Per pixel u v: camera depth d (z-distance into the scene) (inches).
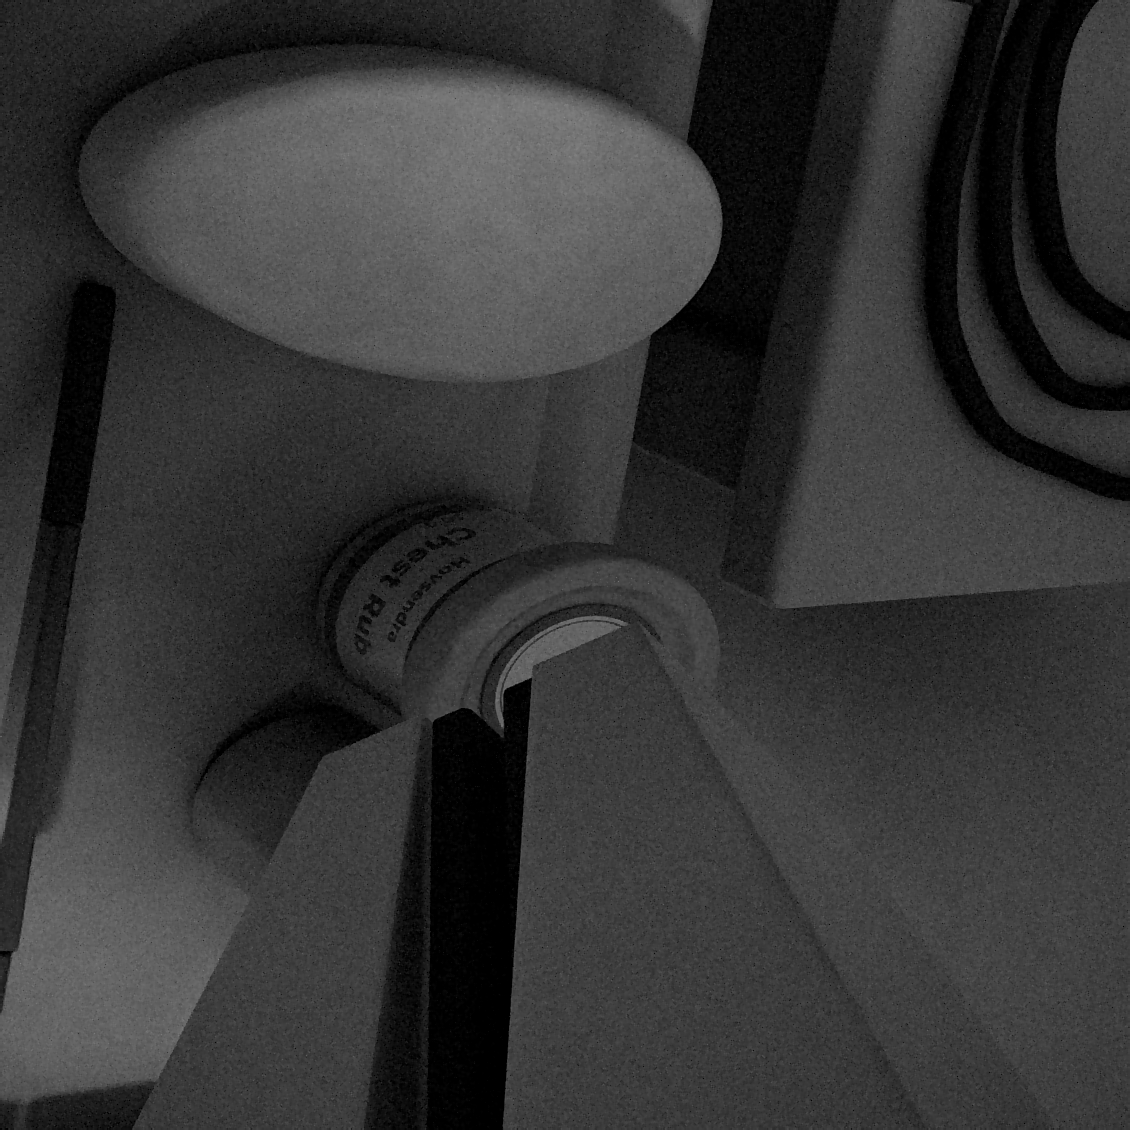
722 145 20.89
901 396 19.27
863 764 46.92
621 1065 3.33
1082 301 19.49
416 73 13.85
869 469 19.42
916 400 19.36
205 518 15.82
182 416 15.45
